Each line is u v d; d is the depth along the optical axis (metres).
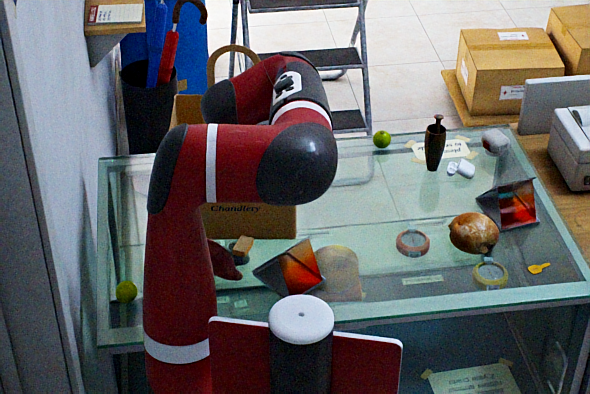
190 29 3.804
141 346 1.869
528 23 4.844
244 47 1.961
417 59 4.567
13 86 1.355
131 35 3.804
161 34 3.528
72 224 2.003
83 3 2.824
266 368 1.325
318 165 1.270
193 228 1.322
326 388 1.284
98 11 2.807
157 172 1.286
